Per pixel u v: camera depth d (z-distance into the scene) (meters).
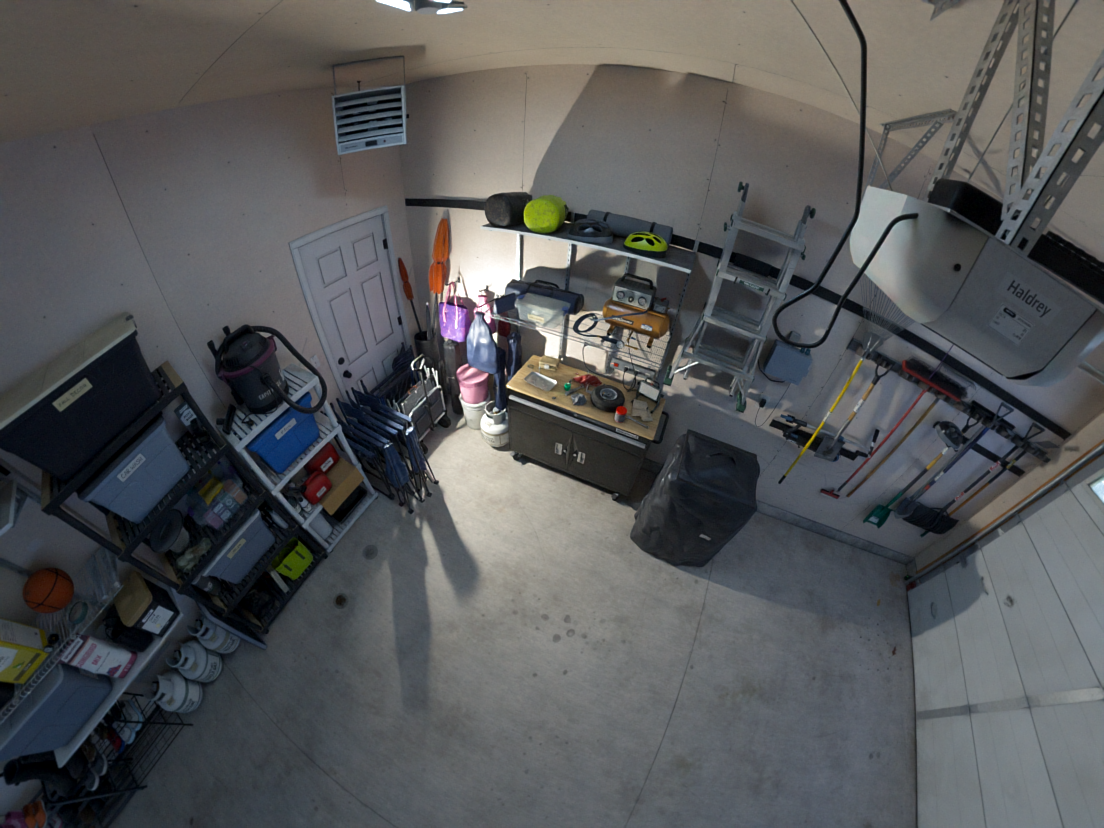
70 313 0.656
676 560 2.521
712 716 1.724
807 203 1.384
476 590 2.411
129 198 0.731
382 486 3.001
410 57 1.119
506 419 3.269
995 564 1.265
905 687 1.523
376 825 1.078
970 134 0.447
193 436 1.408
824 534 2.743
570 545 2.732
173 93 0.577
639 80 1.340
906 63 0.348
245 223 1.400
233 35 0.418
